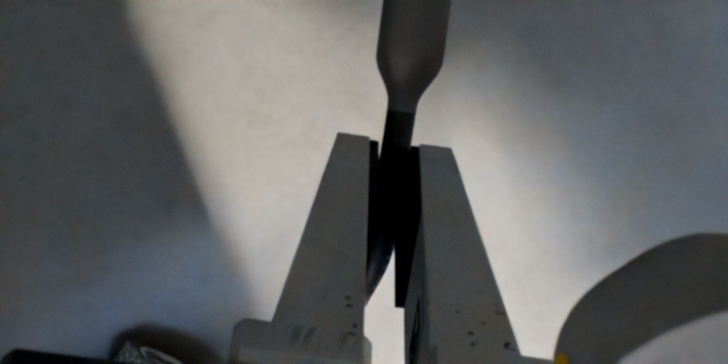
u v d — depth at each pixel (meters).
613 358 0.135
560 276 0.447
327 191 0.306
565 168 0.444
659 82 0.443
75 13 0.434
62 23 0.434
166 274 0.441
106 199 0.438
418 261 0.298
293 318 0.258
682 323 0.132
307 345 0.243
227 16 0.436
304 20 0.437
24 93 0.435
